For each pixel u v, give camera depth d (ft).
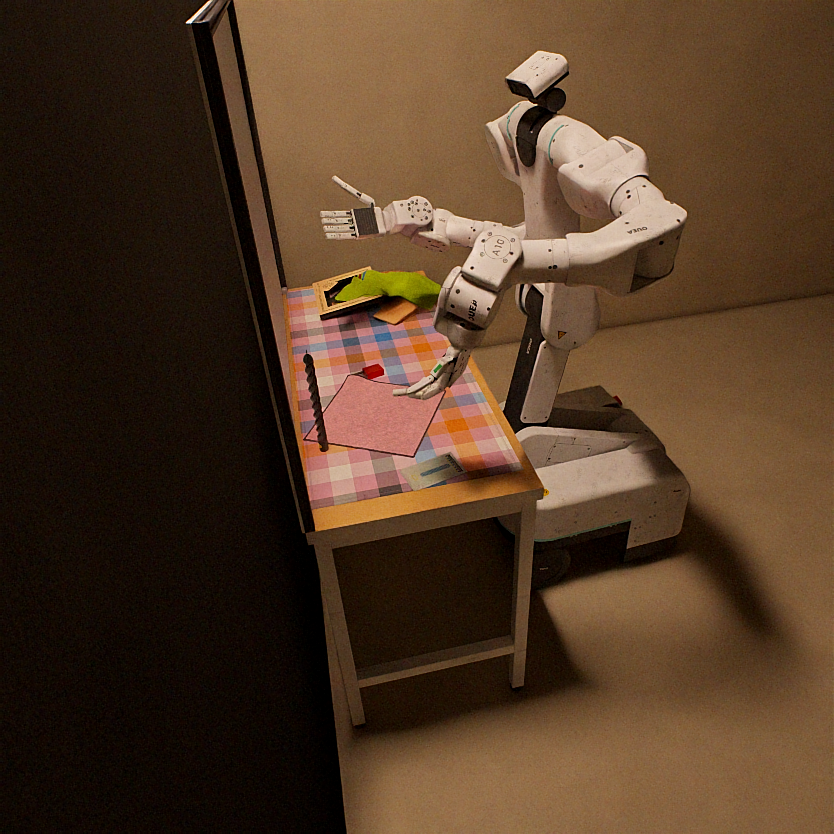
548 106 4.587
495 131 5.374
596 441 6.413
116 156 1.558
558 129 4.474
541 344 5.749
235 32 5.682
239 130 4.423
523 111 4.984
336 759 5.156
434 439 4.837
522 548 4.714
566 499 6.022
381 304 6.733
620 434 6.572
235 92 4.715
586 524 6.245
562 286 5.246
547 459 6.368
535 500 4.409
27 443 0.863
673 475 6.226
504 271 3.571
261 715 2.231
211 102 2.657
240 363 3.290
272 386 3.475
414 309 6.540
